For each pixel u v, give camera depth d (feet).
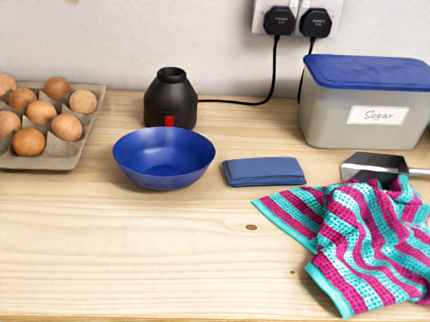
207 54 3.067
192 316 1.689
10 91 2.786
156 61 3.087
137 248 1.952
